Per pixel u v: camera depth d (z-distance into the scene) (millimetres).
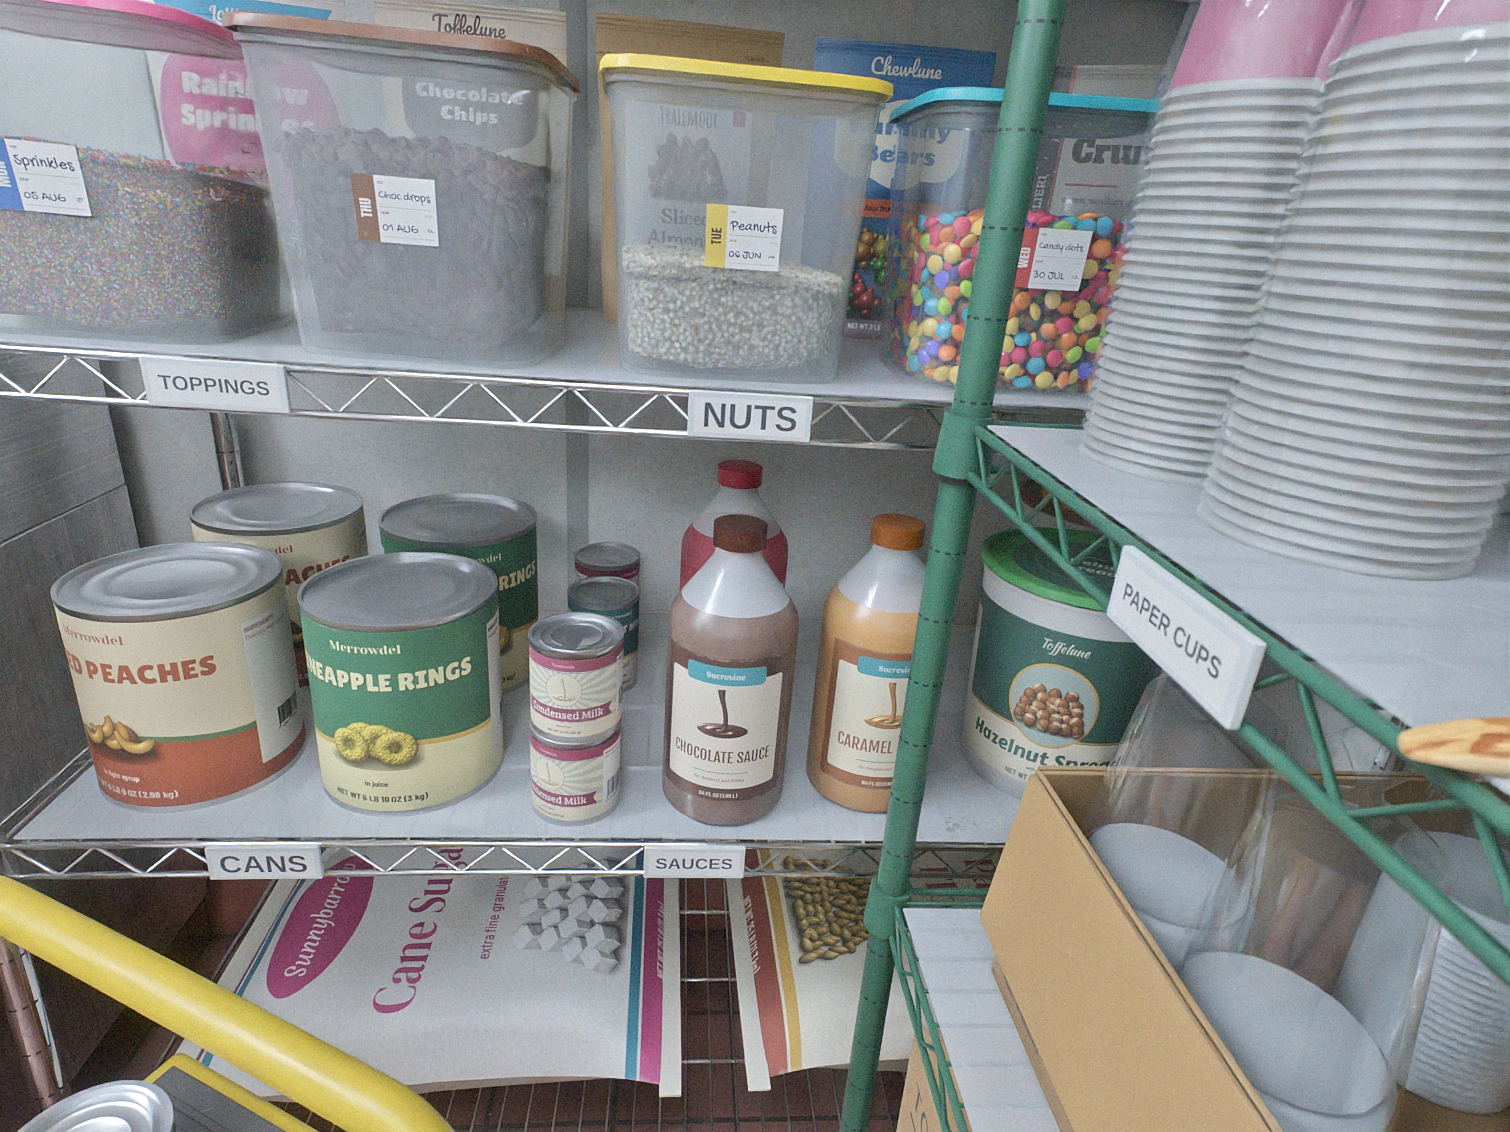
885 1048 900
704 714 699
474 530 871
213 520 846
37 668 876
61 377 893
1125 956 437
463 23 774
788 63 921
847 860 1104
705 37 779
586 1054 879
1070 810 567
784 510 1110
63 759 919
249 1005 386
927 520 1129
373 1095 351
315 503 911
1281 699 923
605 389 574
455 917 987
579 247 974
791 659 712
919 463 1098
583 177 947
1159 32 936
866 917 695
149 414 1012
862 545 1136
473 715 733
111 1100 478
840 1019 899
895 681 717
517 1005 887
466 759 740
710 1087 941
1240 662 271
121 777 703
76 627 657
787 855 1109
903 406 592
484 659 731
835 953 964
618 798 761
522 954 947
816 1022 898
